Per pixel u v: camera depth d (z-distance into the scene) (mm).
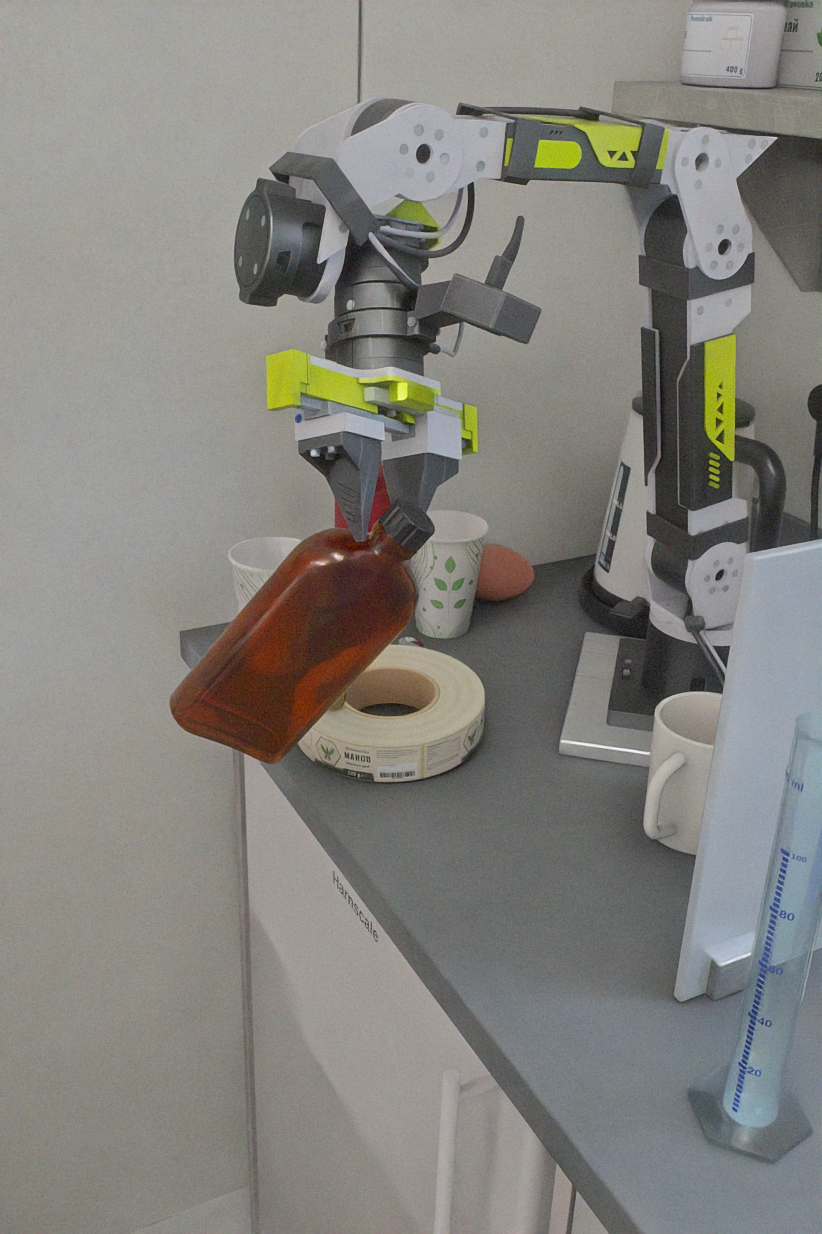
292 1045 1271
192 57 1001
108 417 1089
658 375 940
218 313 1097
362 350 760
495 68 1124
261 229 735
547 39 1136
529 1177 832
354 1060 1104
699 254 856
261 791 1210
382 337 759
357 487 747
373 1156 1104
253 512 1194
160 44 985
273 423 1165
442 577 1173
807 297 1265
